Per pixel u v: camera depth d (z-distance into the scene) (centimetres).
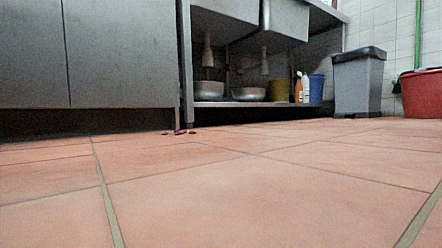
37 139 63.1
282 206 13.7
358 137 45.9
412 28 144.9
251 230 11.0
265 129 74.9
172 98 82.0
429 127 63.3
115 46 69.1
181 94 149.7
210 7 97.1
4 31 53.5
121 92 70.7
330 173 20.4
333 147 34.7
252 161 26.5
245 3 109.9
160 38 78.2
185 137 57.1
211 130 78.2
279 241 10.0
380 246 9.4
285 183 18.0
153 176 21.4
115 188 18.2
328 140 42.7
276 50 165.4
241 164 25.2
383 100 161.7
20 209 14.5
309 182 18.1
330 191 15.9
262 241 10.0
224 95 173.6
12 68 54.6
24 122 61.3
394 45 153.8
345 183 17.5
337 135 50.7
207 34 123.4
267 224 11.5
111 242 10.3
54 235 11.1
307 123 102.6
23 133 61.2
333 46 190.8
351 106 146.7
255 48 158.5
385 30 157.7
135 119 80.3
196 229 11.3
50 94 59.4
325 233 10.5
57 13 59.7
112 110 75.3
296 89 152.8
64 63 61.1
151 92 76.9
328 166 23.1
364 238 10.0
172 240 10.4
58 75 60.4
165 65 79.8
